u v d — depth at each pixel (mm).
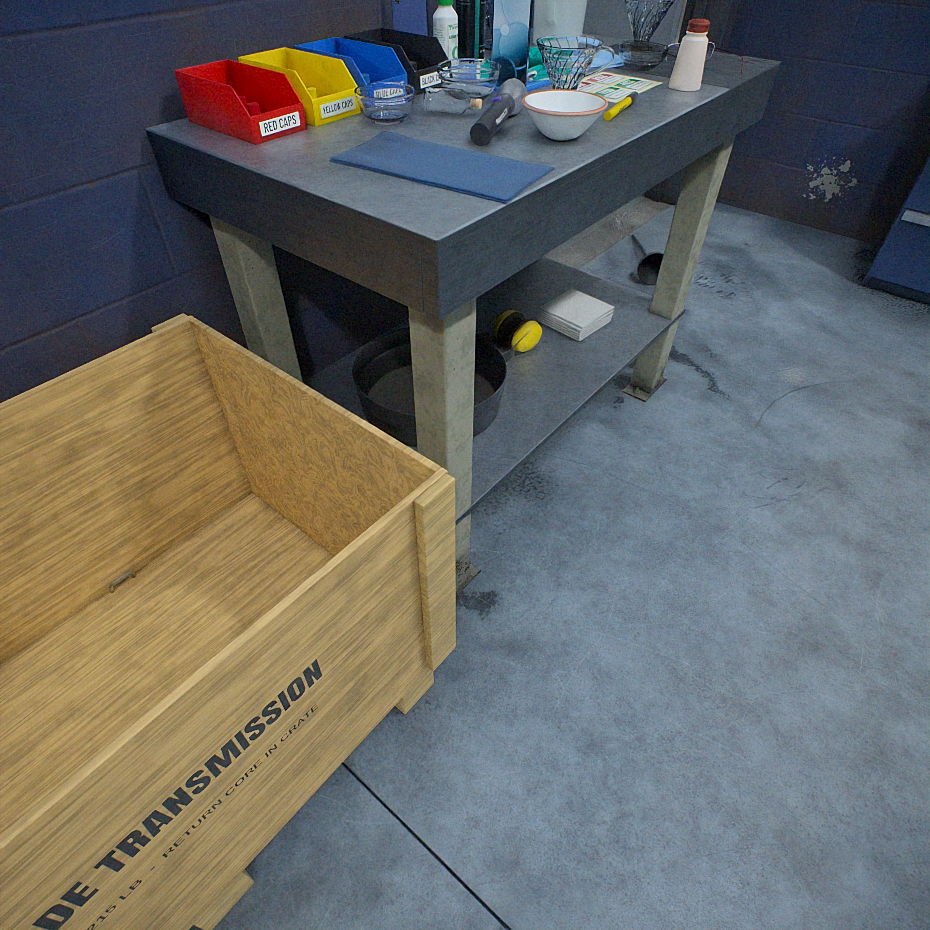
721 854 1041
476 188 811
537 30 1599
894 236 2266
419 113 1069
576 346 1643
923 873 1022
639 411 1882
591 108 966
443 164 879
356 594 819
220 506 1436
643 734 1185
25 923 603
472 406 1044
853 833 1064
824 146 2630
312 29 1163
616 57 1334
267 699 766
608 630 1345
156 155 1037
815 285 2444
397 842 1054
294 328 1478
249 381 1118
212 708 681
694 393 1946
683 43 1135
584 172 904
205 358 1198
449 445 1045
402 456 898
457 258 762
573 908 987
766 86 1346
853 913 983
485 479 1289
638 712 1215
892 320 2257
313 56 1067
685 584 1431
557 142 958
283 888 1007
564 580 1439
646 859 1036
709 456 1739
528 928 969
